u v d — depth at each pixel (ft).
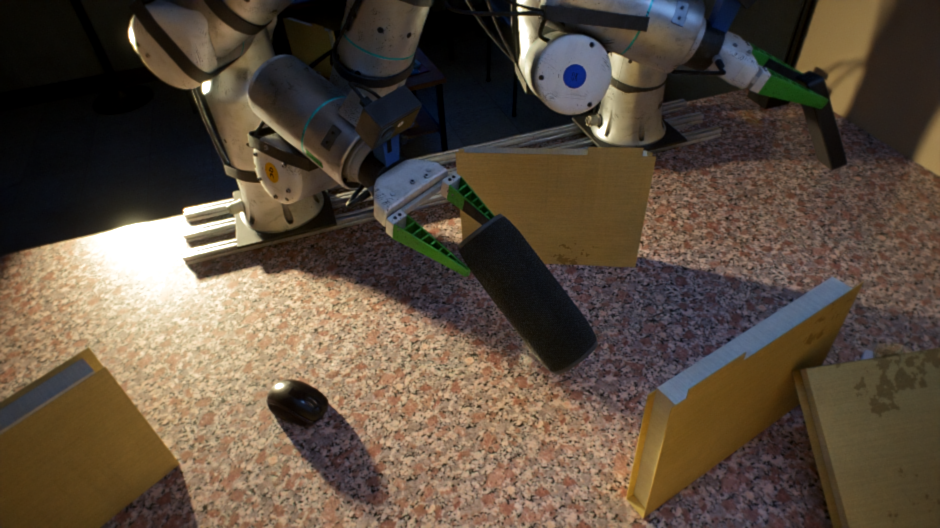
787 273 3.314
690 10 2.440
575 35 2.463
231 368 3.021
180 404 2.877
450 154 4.238
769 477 2.467
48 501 2.217
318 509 2.463
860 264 3.336
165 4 2.647
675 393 1.949
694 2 2.462
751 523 2.336
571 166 2.994
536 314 2.195
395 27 2.499
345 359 3.027
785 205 3.745
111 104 11.462
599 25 2.420
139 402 2.897
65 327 3.287
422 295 3.330
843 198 3.767
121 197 9.333
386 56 2.591
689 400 1.925
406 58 2.661
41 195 9.484
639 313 3.154
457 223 3.777
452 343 3.069
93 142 10.620
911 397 2.248
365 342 3.102
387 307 3.276
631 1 2.395
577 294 3.276
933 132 3.845
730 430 2.351
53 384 2.103
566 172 3.022
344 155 2.423
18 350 3.181
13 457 2.042
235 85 3.120
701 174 4.028
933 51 3.717
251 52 3.072
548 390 2.831
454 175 2.522
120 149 10.397
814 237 3.517
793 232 3.558
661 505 2.405
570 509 2.411
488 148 3.077
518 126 10.297
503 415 2.744
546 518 2.390
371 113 2.176
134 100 11.556
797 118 4.484
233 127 3.232
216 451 2.682
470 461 2.586
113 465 2.374
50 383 2.107
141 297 3.429
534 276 2.209
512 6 2.978
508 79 11.596
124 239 3.826
